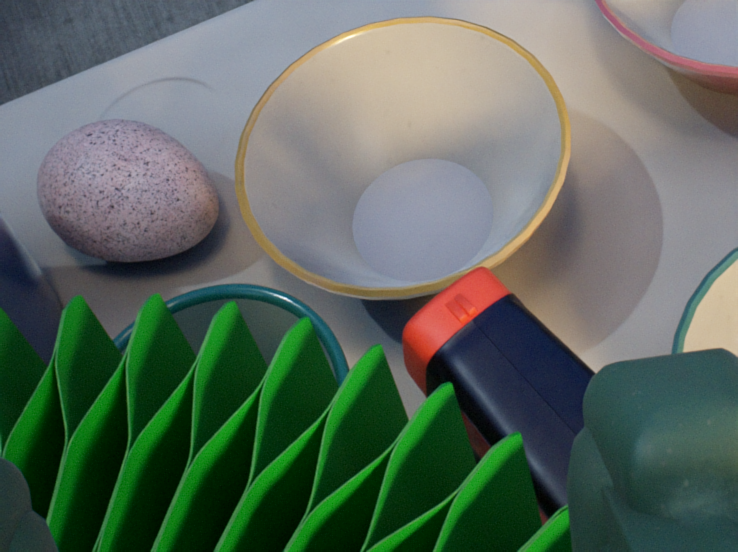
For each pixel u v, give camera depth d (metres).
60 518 0.209
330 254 0.544
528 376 0.365
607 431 0.115
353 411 0.219
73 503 0.214
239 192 0.528
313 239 0.545
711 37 0.620
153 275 0.583
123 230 0.551
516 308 0.380
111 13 1.729
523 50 0.556
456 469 0.231
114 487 0.229
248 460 0.222
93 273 0.588
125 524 0.211
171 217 0.553
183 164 0.564
